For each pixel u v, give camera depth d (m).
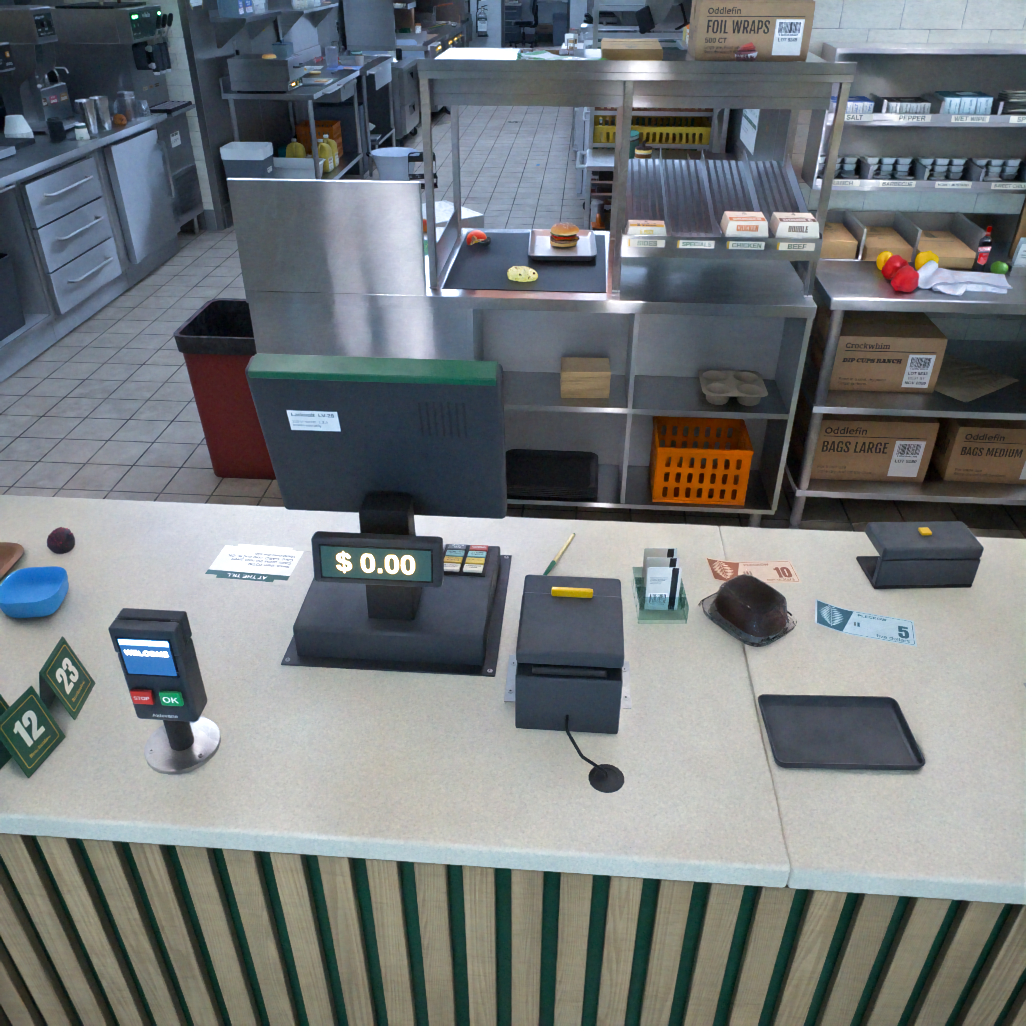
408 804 1.142
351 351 2.920
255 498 3.504
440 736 1.240
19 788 1.164
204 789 1.162
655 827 1.112
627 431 3.001
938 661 1.370
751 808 1.137
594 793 1.157
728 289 2.844
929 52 2.845
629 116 2.550
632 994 1.313
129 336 4.950
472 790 1.161
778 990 1.277
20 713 1.173
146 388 4.371
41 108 5.307
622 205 2.684
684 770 1.189
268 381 1.180
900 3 2.954
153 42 5.748
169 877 1.220
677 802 1.145
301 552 1.614
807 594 1.511
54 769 1.191
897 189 3.073
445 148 9.499
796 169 3.255
